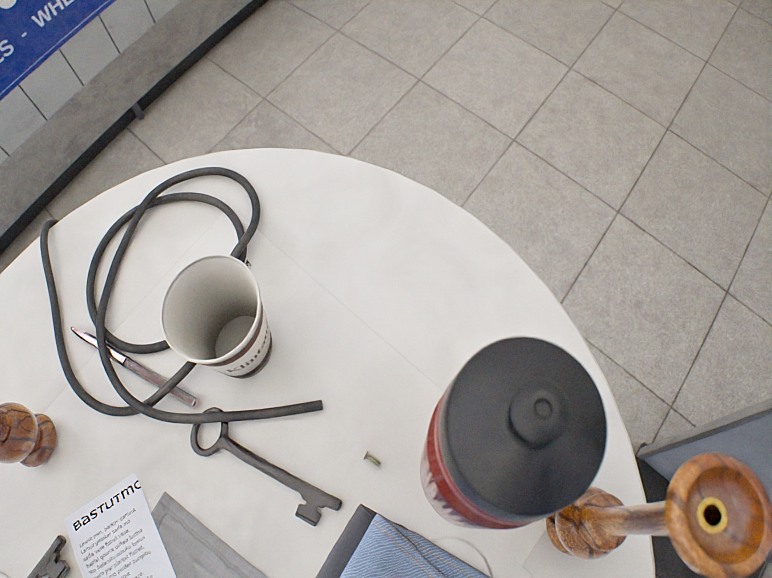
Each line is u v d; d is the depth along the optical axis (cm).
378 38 155.6
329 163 47.5
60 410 40.0
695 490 18.0
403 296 42.0
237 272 36.2
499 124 139.7
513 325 40.4
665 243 122.6
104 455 38.3
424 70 149.1
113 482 37.5
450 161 135.9
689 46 148.2
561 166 133.2
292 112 146.1
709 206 125.9
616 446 36.2
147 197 45.7
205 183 47.7
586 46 149.8
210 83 153.3
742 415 67.5
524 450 17.9
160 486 37.2
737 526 17.4
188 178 47.4
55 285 44.6
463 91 145.1
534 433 16.7
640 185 129.5
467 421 18.8
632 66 145.8
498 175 133.3
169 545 35.4
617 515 25.2
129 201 47.6
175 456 38.1
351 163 47.4
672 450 89.5
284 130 143.7
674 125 136.5
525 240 125.5
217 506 36.5
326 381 39.7
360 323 41.3
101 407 39.1
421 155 137.2
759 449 69.2
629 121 137.8
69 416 39.7
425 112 142.9
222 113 148.0
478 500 18.6
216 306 39.5
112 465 38.0
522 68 147.4
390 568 32.3
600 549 27.7
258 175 47.6
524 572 33.4
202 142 144.3
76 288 44.3
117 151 145.8
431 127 140.7
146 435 38.8
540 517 18.3
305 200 46.1
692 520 17.7
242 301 39.8
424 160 136.5
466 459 18.4
